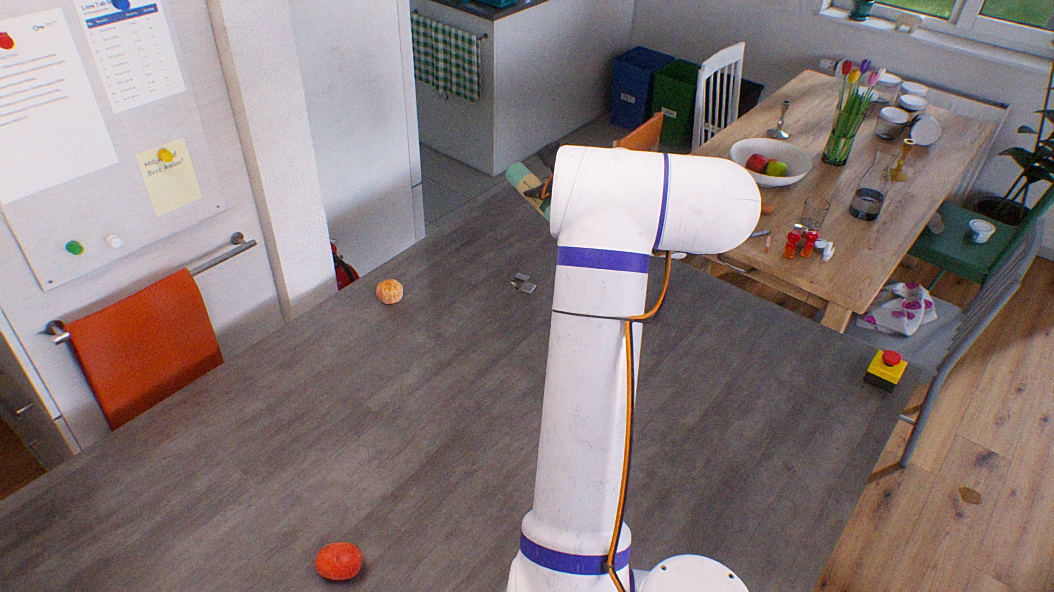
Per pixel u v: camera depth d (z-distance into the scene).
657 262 2.057
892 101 3.246
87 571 1.289
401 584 1.291
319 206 1.827
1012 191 3.596
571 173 0.962
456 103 3.939
